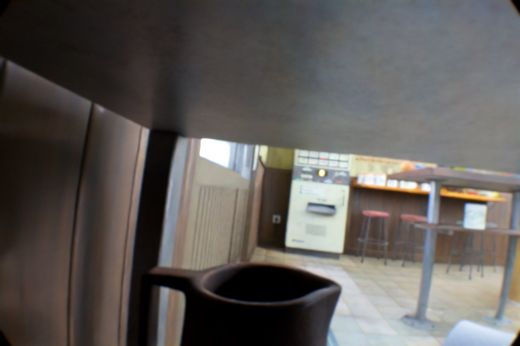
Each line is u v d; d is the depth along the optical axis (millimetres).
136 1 75
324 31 83
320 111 165
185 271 210
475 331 222
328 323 178
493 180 1217
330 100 144
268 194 3387
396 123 169
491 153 208
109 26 90
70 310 245
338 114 166
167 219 287
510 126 137
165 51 108
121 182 326
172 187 291
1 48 105
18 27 87
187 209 588
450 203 3211
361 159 3307
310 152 3001
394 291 1996
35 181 196
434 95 117
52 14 81
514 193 1448
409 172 1468
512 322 1336
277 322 149
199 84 142
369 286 2086
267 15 78
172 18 84
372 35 81
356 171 3331
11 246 175
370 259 3112
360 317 1491
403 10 67
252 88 140
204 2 74
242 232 2215
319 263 2701
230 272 236
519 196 1425
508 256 1421
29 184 190
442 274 2603
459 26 68
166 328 520
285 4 72
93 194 273
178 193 311
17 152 176
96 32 94
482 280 2401
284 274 237
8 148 168
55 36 97
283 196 3371
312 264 2628
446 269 2837
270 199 3380
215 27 87
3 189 166
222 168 982
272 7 74
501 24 61
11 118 167
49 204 213
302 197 2978
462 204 3197
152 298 204
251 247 2559
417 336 1272
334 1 68
